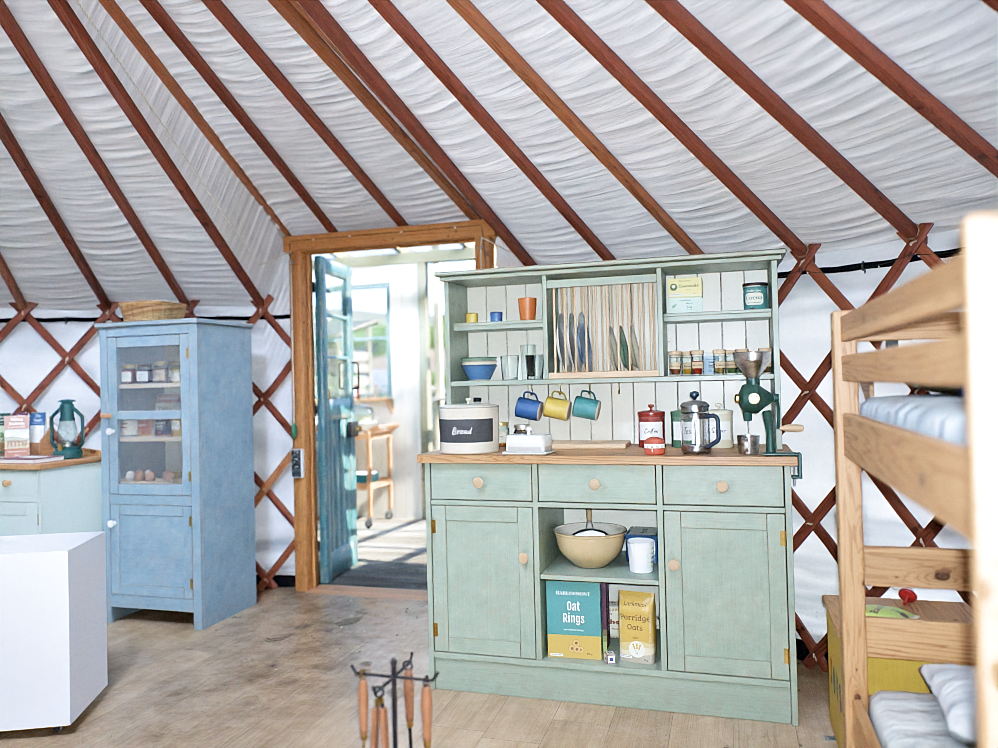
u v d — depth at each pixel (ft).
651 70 7.573
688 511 8.376
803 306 9.786
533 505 8.859
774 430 9.034
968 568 6.177
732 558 8.255
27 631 8.157
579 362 9.924
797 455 8.036
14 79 9.334
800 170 8.218
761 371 8.253
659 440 8.471
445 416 9.157
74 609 8.371
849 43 6.238
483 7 7.562
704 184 9.032
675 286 9.397
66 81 9.433
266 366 14.136
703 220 9.724
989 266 2.429
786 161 8.157
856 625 6.355
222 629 11.709
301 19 8.911
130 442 12.759
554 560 9.503
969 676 5.559
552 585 8.935
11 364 13.618
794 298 9.895
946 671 5.775
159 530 11.950
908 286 3.981
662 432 9.366
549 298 9.721
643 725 8.133
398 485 21.018
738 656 8.232
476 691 9.083
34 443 12.433
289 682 9.547
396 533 18.889
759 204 8.948
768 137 7.895
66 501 11.764
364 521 20.655
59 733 8.296
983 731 2.443
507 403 10.440
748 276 9.554
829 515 9.559
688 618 8.383
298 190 12.497
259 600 13.247
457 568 9.153
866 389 6.599
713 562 8.311
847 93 6.958
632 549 8.762
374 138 11.207
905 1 5.791
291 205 13.156
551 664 8.788
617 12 6.998
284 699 9.033
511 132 9.235
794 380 9.752
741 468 8.209
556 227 10.836
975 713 5.105
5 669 8.120
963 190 7.615
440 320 27.694
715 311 9.126
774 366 8.779
